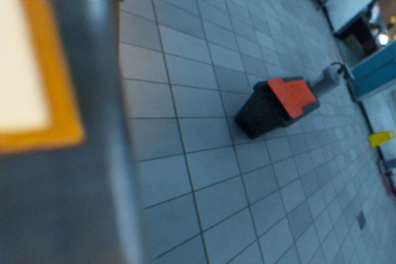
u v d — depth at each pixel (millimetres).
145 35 679
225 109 859
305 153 1290
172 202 570
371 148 2926
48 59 57
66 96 58
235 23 1153
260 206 830
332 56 2942
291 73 1546
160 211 539
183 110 697
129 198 64
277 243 835
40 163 51
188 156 655
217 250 626
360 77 2814
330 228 1220
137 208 65
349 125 2385
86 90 64
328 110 1953
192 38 846
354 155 2132
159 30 730
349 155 1997
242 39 1154
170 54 733
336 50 3353
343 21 3415
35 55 56
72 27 67
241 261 678
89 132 61
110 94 69
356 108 3044
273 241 821
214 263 605
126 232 60
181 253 545
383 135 2857
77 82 63
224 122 829
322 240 1107
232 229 692
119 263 56
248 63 1119
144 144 563
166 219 544
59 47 61
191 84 762
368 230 1713
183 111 696
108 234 57
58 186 52
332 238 1198
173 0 834
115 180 62
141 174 533
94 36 71
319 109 1765
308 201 1128
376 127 3193
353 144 2245
